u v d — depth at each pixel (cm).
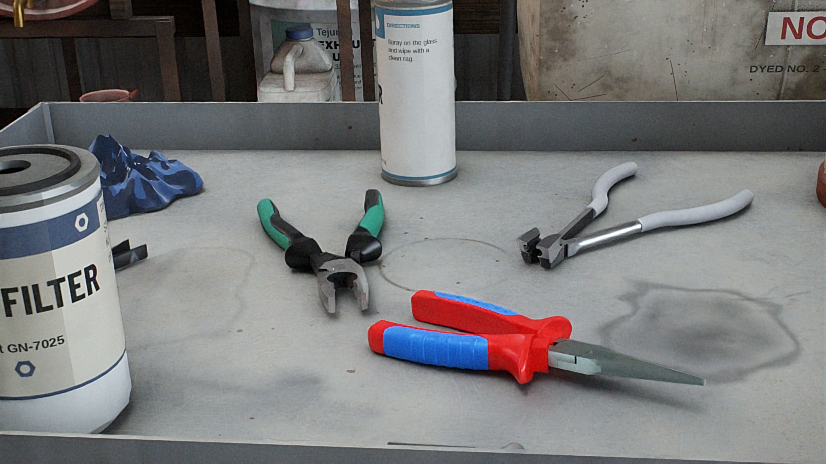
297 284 76.0
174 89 262.7
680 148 98.8
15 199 52.0
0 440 51.5
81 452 51.2
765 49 225.8
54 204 53.2
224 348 67.9
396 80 89.8
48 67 382.3
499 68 226.7
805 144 97.3
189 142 104.2
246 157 101.8
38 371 55.4
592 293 73.0
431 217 86.5
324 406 61.2
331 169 97.8
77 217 54.4
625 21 225.9
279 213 88.5
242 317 71.7
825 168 86.5
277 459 50.0
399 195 91.2
